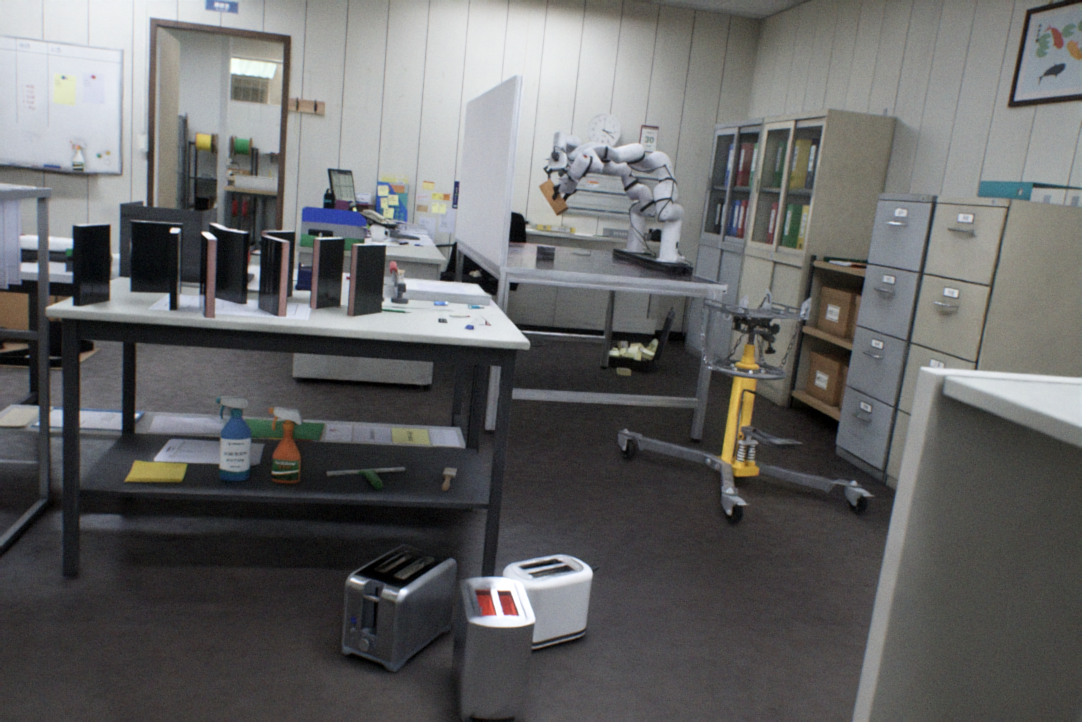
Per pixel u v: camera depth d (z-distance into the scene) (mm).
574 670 2244
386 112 6935
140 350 5250
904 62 5259
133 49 6532
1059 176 4012
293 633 2279
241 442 2609
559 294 7209
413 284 3387
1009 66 4378
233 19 6606
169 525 2854
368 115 6916
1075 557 1362
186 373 4822
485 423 4289
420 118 6989
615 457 4106
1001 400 1135
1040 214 3476
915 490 1287
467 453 3131
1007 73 4389
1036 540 1343
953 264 3735
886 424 4135
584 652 2337
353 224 4752
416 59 6891
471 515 3209
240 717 1916
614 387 5600
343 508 3149
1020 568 1349
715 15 7220
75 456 2390
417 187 7096
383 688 2079
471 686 1962
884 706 1359
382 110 6926
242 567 2616
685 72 7276
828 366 5178
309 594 2495
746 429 3807
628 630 2480
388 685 2093
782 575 2968
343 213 4731
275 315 2496
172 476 2592
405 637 2155
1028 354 3600
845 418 4487
